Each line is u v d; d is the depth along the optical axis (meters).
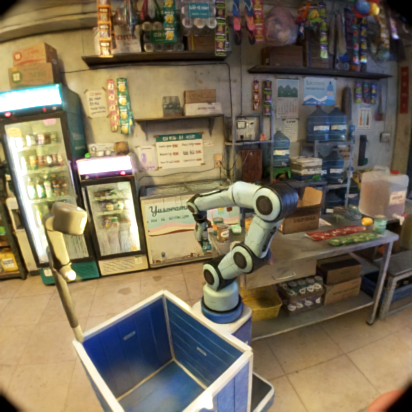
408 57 2.977
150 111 2.702
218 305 1.034
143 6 1.926
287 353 1.530
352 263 1.626
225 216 2.612
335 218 1.704
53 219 0.614
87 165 2.160
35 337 1.741
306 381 1.318
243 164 2.848
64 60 2.358
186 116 2.517
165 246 2.561
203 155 2.975
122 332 1.072
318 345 1.559
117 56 2.295
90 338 0.962
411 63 2.964
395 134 3.512
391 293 1.599
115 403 0.668
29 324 1.880
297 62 2.668
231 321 1.046
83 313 2.023
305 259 1.292
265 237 0.772
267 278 1.287
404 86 3.183
